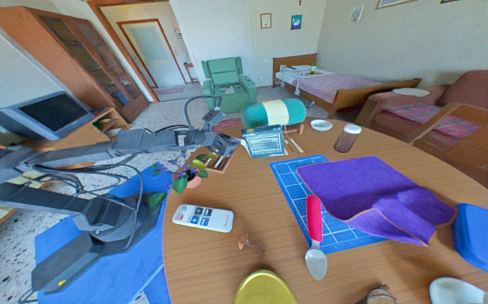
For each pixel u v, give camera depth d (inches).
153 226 17.96
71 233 18.44
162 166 18.14
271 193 17.54
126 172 56.26
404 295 9.99
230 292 10.87
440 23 52.98
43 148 47.61
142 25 140.01
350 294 10.25
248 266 12.04
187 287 11.32
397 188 16.51
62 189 51.84
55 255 15.05
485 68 46.44
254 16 97.59
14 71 57.06
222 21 94.70
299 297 10.35
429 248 11.94
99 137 66.47
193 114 99.08
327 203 15.73
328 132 27.21
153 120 96.74
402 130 44.46
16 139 52.93
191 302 10.63
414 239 12.07
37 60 64.86
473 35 47.02
